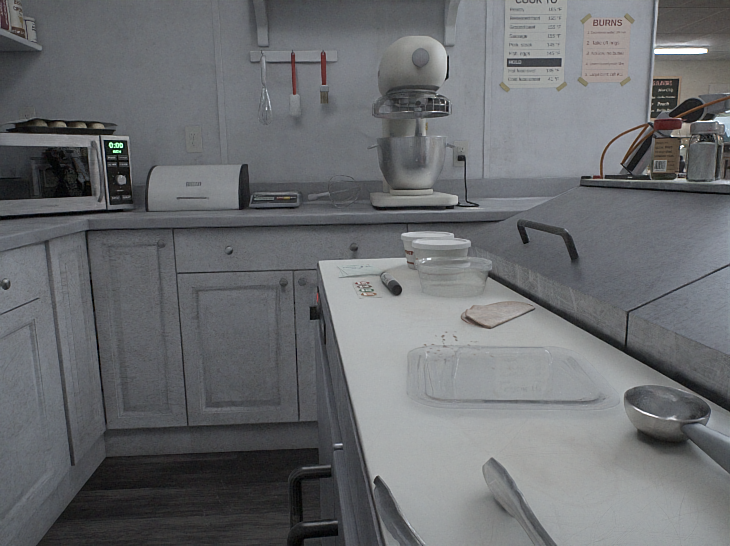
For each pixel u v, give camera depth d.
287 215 2.044
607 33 2.606
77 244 1.968
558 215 1.095
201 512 1.843
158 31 2.496
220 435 2.224
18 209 2.032
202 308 2.114
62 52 2.489
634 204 0.961
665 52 8.302
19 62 2.487
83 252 2.013
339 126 2.613
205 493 1.951
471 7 2.553
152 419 2.174
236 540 1.701
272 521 1.789
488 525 0.318
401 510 0.301
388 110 2.368
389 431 0.433
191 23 2.498
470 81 2.611
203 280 2.090
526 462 0.384
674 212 0.844
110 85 2.525
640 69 2.645
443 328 0.706
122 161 2.288
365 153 2.641
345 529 0.467
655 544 0.299
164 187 2.323
